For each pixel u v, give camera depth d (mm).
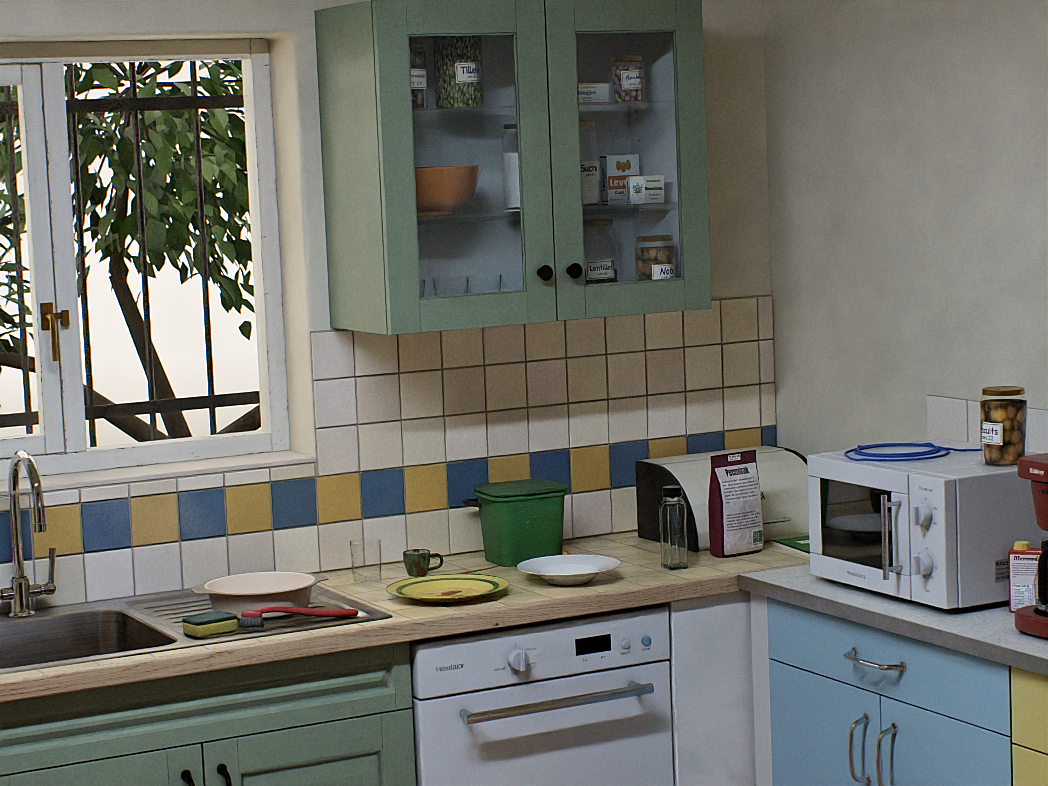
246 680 4431
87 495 4845
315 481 5091
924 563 4401
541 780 4739
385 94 4745
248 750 4444
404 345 5162
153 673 4303
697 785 4918
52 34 4749
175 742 4373
